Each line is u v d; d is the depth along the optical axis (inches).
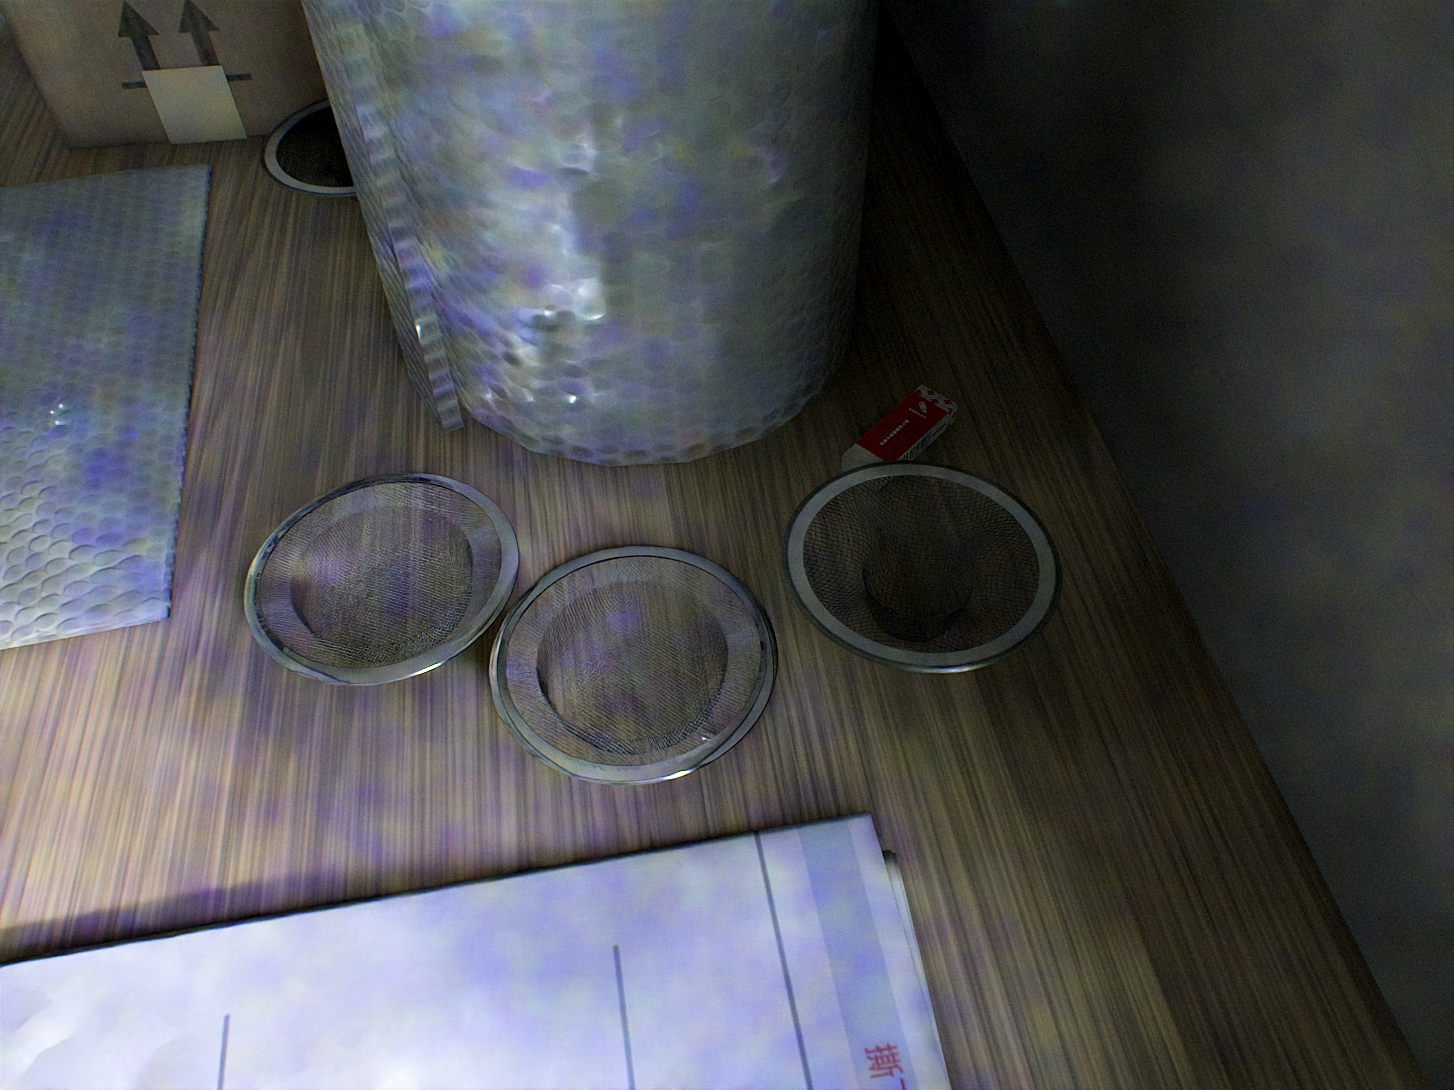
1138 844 17.64
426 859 17.66
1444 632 16.22
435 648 18.81
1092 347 26.56
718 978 16.13
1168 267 22.64
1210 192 20.80
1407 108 15.66
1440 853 16.88
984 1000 16.21
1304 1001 16.14
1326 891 17.13
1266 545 20.42
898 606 20.53
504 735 19.00
